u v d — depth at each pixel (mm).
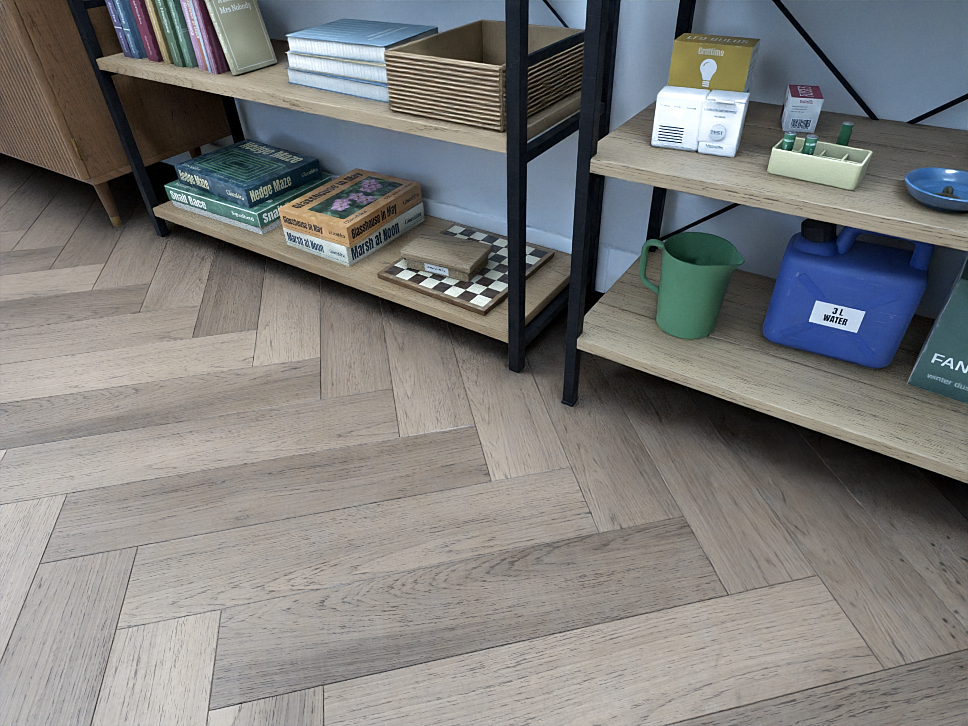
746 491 1036
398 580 923
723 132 876
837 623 856
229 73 1372
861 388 986
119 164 1709
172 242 1778
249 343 1392
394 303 1504
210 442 1155
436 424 1177
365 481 1073
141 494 1063
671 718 767
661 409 1194
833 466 1073
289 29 1627
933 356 947
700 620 864
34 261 1711
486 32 1269
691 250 1104
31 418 1218
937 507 1002
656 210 1285
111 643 859
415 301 1344
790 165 826
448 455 1115
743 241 1274
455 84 1027
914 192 754
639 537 971
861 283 948
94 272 1655
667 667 815
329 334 1411
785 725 758
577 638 848
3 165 2281
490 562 943
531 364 1310
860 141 936
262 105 1838
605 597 894
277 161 1694
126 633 869
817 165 806
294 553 964
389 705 787
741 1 1057
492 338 1384
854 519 988
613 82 1246
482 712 778
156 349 1383
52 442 1165
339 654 839
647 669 814
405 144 1622
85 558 966
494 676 811
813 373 1017
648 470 1076
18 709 794
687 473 1069
